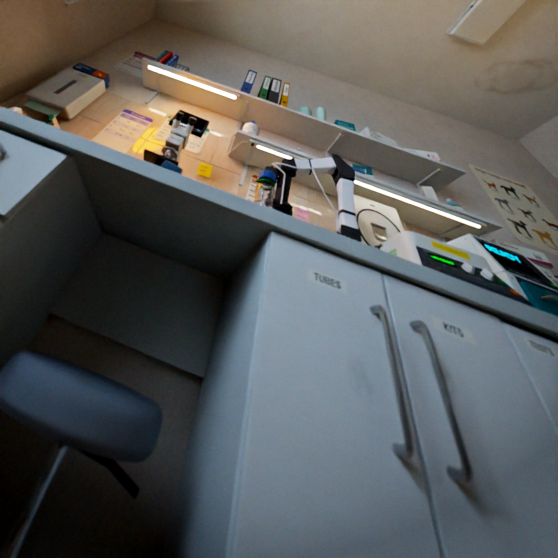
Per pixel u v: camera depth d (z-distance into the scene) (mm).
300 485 305
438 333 468
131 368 704
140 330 735
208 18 2460
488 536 308
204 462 448
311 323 433
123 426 365
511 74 2054
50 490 542
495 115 2300
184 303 807
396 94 2430
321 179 1282
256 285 510
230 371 483
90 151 571
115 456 350
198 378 719
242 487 294
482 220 1158
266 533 276
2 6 1142
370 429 354
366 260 527
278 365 382
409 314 482
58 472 560
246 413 350
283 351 396
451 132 2202
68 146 568
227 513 300
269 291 456
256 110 1544
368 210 1134
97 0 1712
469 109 2330
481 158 1989
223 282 878
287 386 367
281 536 276
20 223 494
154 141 1336
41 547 495
